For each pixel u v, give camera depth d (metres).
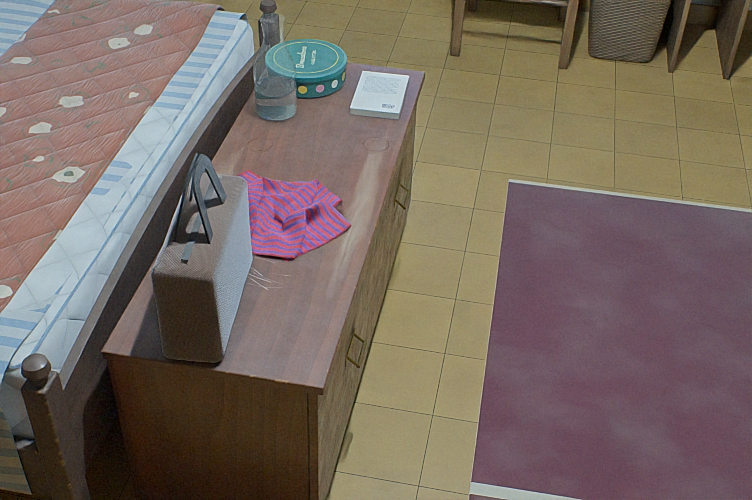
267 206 2.011
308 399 1.697
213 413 1.768
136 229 1.928
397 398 2.248
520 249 2.673
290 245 1.927
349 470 2.085
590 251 2.676
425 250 2.666
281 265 1.890
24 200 1.948
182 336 1.643
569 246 2.689
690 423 2.210
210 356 1.665
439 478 2.077
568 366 2.336
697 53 3.603
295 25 3.674
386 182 2.114
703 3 3.743
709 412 2.237
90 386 1.773
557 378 2.304
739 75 3.483
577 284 2.567
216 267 1.581
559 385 2.287
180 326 1.629
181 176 2.091
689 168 3.016
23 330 1.667
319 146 2.214
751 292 2.565
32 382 1.576
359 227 1.989
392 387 2.274
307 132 2.258
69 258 1.824
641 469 2.105
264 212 1.993
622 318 2.472
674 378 2.316
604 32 3.463
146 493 1.969
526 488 2.056
